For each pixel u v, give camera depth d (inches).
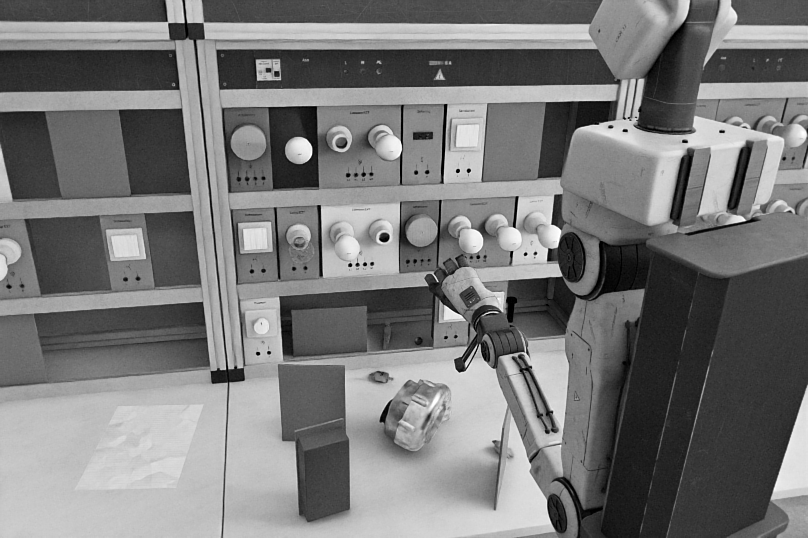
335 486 52.81
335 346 76.43
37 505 54.95
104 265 74.11
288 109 71.20
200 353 76.31
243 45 57.97
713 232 28.87
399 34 53.29
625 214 29.32
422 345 78.94
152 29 49.65
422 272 70.90
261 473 58.90
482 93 64.29
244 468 59.43
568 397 39.41
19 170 68.36
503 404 68.82
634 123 31.93
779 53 68.67
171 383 70.34
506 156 67.74
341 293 81.30
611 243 33.05
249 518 54.18
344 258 63.02
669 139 29.44
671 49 29.41
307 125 72.28
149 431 63.70
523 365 48.54
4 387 66.87
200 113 59.57
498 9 54.49
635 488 30.85
